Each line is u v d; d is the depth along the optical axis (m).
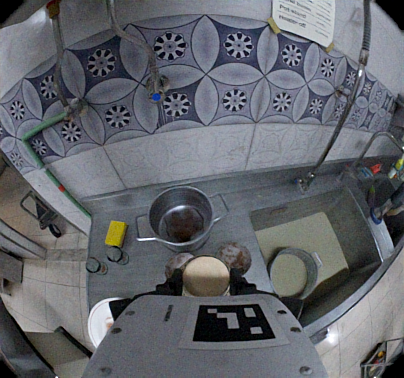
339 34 0.164
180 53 0.255
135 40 0.165
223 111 0.395
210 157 0.526
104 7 0.118
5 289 0.787
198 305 0.080
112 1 0.085
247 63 0.289
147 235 0.559
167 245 0.477
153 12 0.164
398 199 0.193
